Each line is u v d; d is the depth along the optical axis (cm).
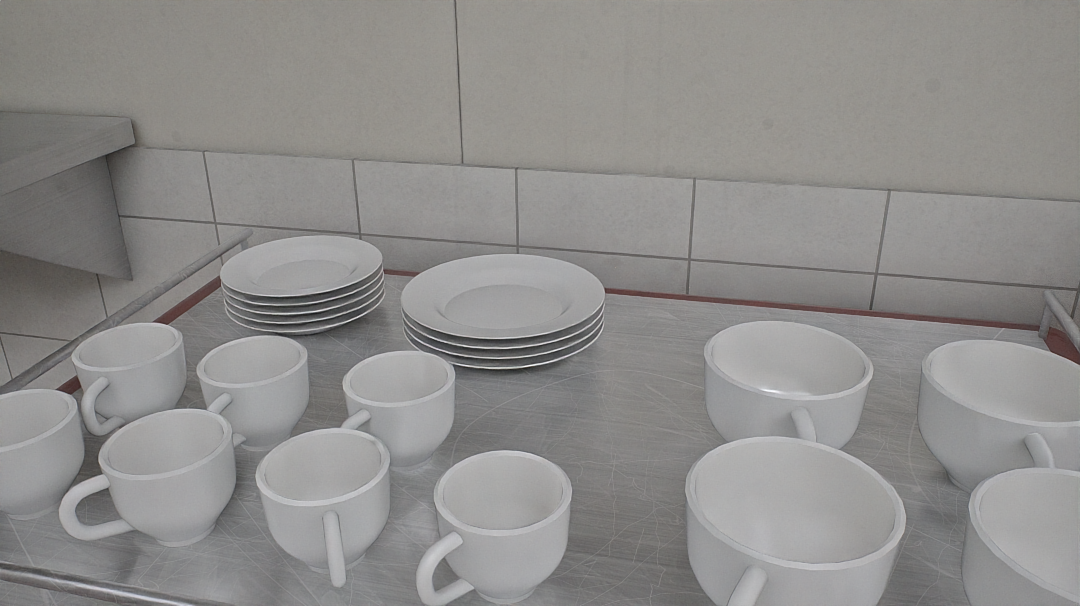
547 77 71.2
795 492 41.2
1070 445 41.9
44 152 71.3
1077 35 61.0
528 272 66.2
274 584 41.1
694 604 39.7
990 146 65.3
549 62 70.7
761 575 33.3
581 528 44.6
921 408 46.7
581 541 43.7
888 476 48.2
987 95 64.0
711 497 40.3
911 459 49.6
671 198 72.1
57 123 79.3
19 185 69.1
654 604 39.7
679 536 43.9
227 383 47.8
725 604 35.7
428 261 79.9
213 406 46.7
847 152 68.0
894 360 60.2
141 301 63.1
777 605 34.0
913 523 44.5
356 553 40.6
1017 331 63.9
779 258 72.0
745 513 41.6
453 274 65.4
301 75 76.2
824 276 71.7
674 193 71.9
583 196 73.9
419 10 71.4
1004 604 33.5
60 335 94.5
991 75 63.4
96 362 53.4
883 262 70.1
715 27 66.6
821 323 65.5
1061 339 63.3
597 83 70.4
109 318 60.3
